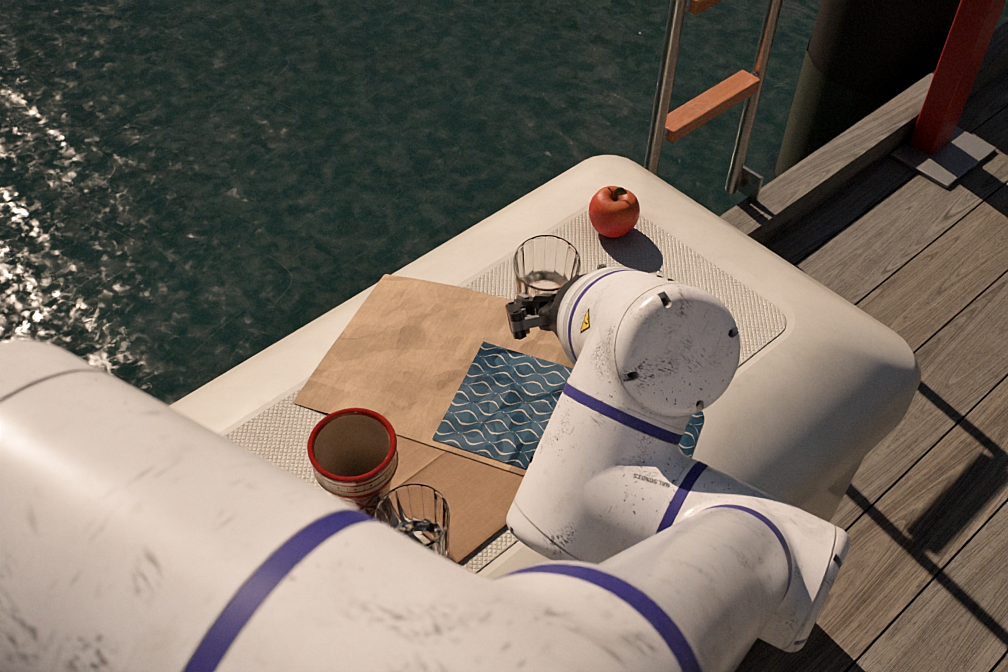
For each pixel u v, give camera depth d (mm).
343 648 316
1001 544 1897
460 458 1190
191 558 333
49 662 329
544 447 910
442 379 1258
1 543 340
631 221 1395
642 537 867
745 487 879
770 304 1363
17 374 382
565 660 337
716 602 558
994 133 2643
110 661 323
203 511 345
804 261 2331
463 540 1124
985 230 2417
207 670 316
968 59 2381
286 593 327
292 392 1245
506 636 332
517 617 344
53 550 337
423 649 318
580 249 1413
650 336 860
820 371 1311
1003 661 1755
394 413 1224
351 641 317
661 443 889
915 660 1751
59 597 331
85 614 328
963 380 2134
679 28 1841
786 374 1299
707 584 567
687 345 868
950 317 2242
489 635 329
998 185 2518
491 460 1188
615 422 878
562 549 884
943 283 2305
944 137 2552
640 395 868
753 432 1251
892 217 2432
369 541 352
